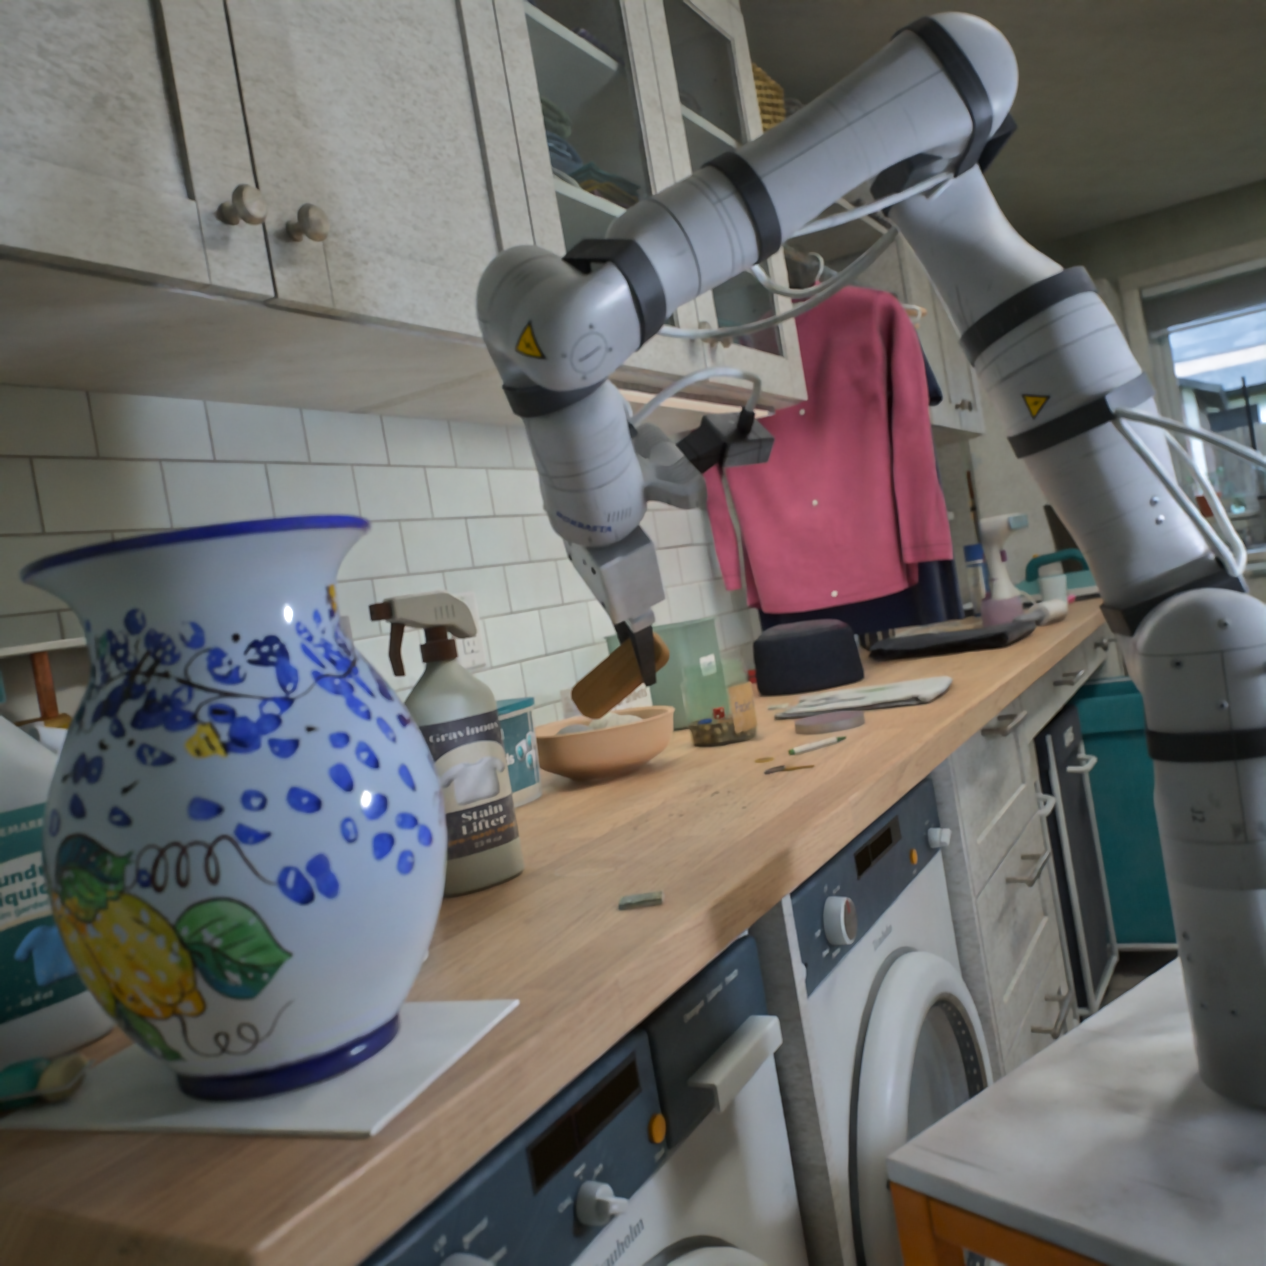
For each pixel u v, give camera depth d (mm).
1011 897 1818
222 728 564
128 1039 737
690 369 1717
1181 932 754
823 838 1027
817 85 3080
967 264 780
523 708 1389
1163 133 3966
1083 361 731
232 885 546
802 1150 1054
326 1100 577
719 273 724
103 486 1188
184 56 941
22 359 1039
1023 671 1897
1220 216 4871
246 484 1356
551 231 1418
